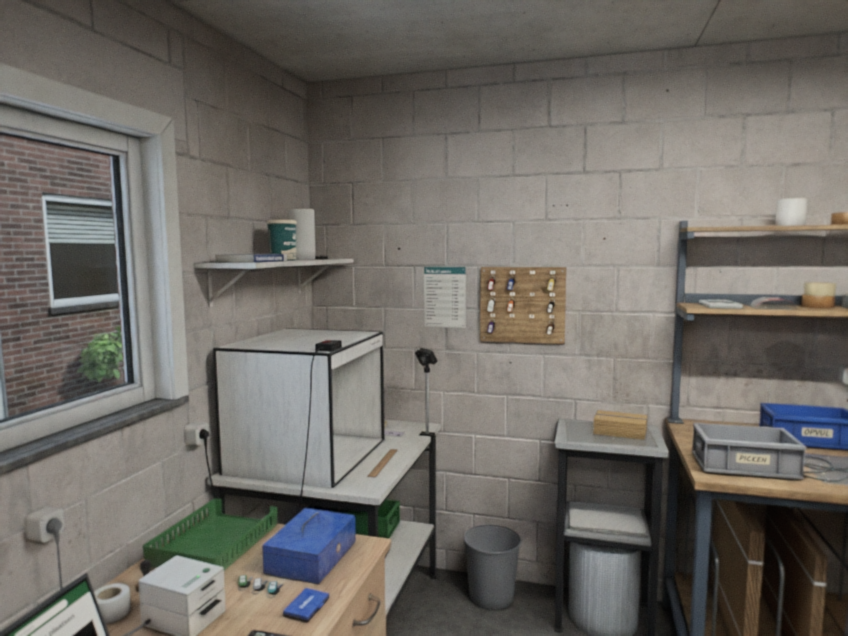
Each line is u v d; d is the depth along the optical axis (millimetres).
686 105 2457
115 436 1781
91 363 5995
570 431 2550
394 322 2932
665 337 2587
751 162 2416
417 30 2216
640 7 2018
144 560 1615
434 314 2865
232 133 2325
